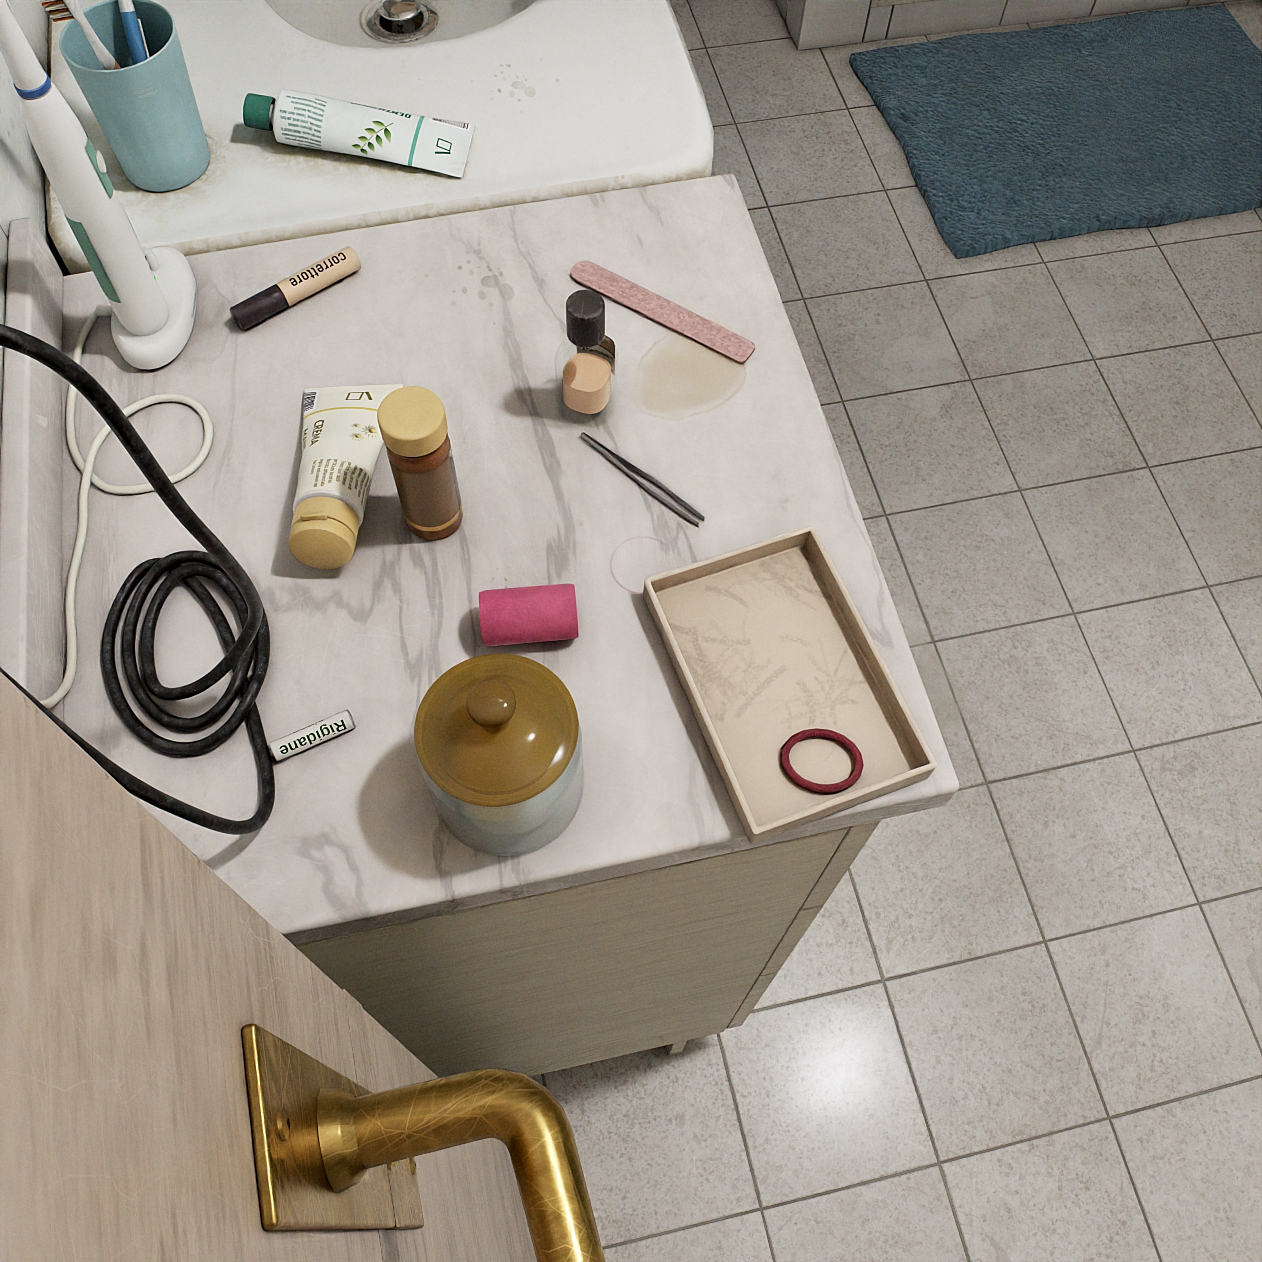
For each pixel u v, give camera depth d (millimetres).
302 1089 273
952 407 1773
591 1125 1312
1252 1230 1271
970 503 1696
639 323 738
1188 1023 1371
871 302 1864
